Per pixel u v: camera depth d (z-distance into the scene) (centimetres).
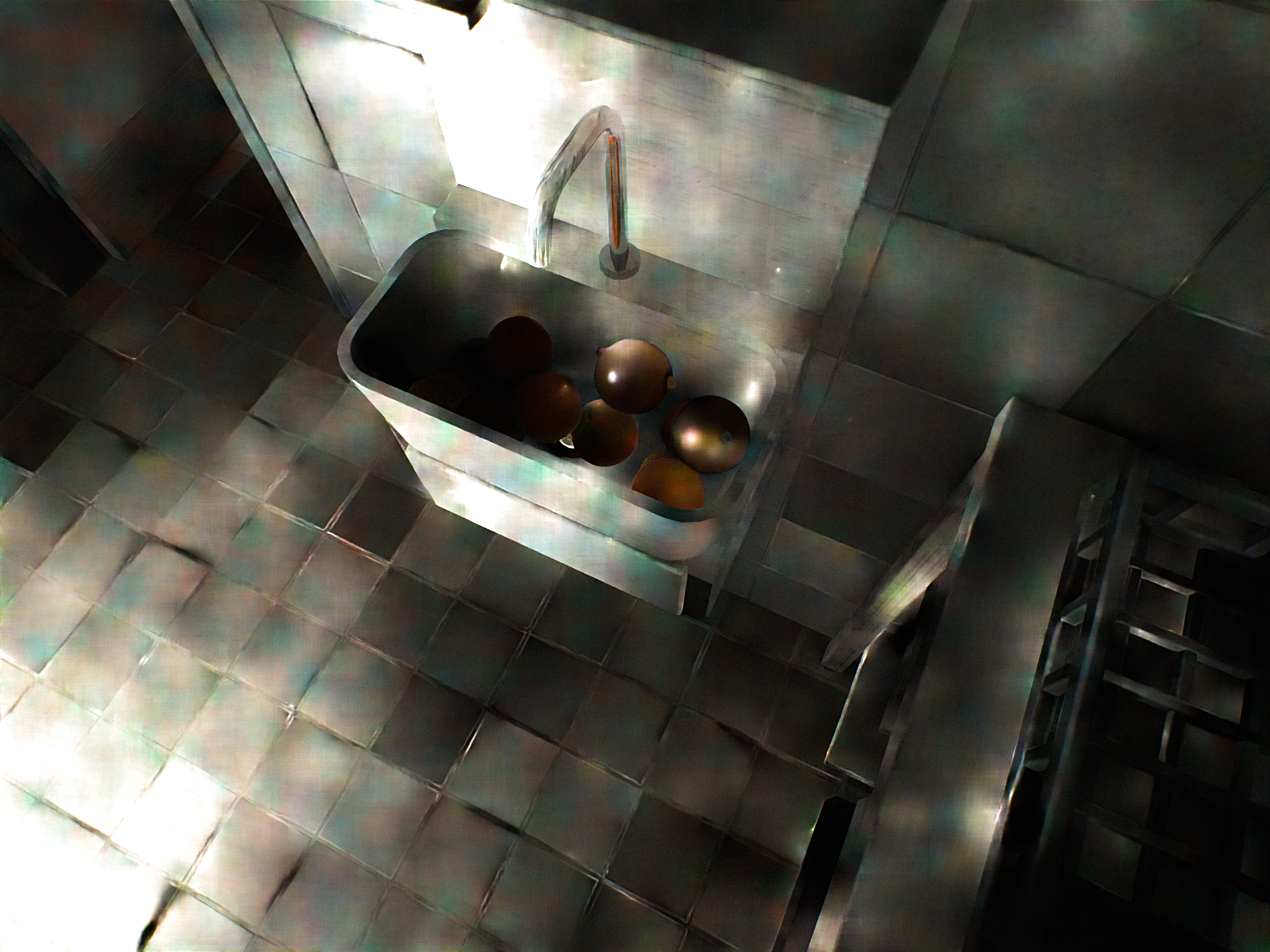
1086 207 55.5
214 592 156.0
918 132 56.4
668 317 75.6
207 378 177.7
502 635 151.7
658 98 62.5
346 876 134.1
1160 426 69.4
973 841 55.5
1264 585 62.6
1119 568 55.2
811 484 105.2
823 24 36.1
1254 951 52.5
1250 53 43.7
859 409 86.8
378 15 70.0
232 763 142.1
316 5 72.4
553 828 137.0
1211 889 54.1
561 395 77.5
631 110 64.7
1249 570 63.6
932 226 62.6
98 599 155.7
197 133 197.2
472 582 156.4
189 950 129.6
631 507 68.0
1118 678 59.1
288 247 194.0
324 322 184.1
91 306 186.9
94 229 182.4
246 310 185.8
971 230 61.3
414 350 84.4
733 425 72.3
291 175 98.6
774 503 114.6
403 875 134.1
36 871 134.8
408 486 165.7
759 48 35.4
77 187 173.2
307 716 145.7
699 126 63.0
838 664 140.8
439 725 144.6
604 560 89.6
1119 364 65.7
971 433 81.7
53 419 173.4
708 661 149.2
